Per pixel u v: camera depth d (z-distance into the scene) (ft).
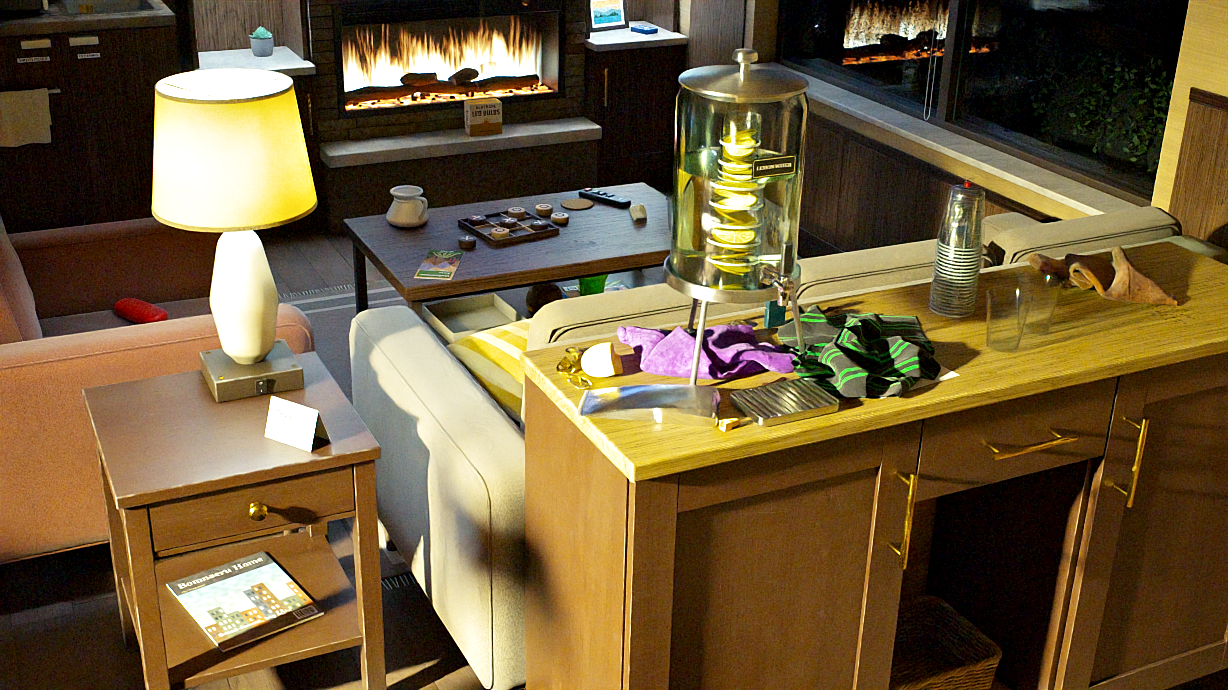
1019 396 7.275
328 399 8.863
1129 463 7.955
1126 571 8.368
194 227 8.190
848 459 6.978
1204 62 11.134
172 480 7.884
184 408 8.703
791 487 6.915
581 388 7.025
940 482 7.331
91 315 11.278
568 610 7.478
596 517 6.910
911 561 9.365
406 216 13.397
